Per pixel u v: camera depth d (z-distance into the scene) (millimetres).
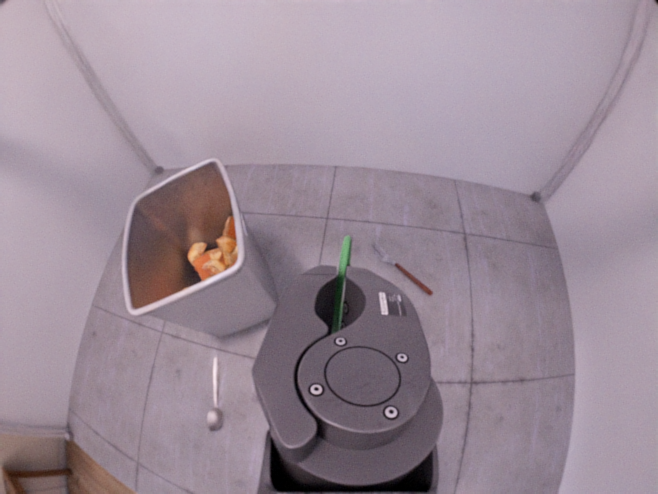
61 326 523
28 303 400
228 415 493
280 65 498
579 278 468
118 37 367
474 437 408
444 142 617
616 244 322
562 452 315
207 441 464
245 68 509
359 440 58
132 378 541
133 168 794
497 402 434
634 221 253
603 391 278
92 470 938
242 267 330
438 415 70
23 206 365
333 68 491
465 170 686
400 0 306
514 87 392
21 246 374
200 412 498
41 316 446
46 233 462
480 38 324
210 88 567
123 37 372
